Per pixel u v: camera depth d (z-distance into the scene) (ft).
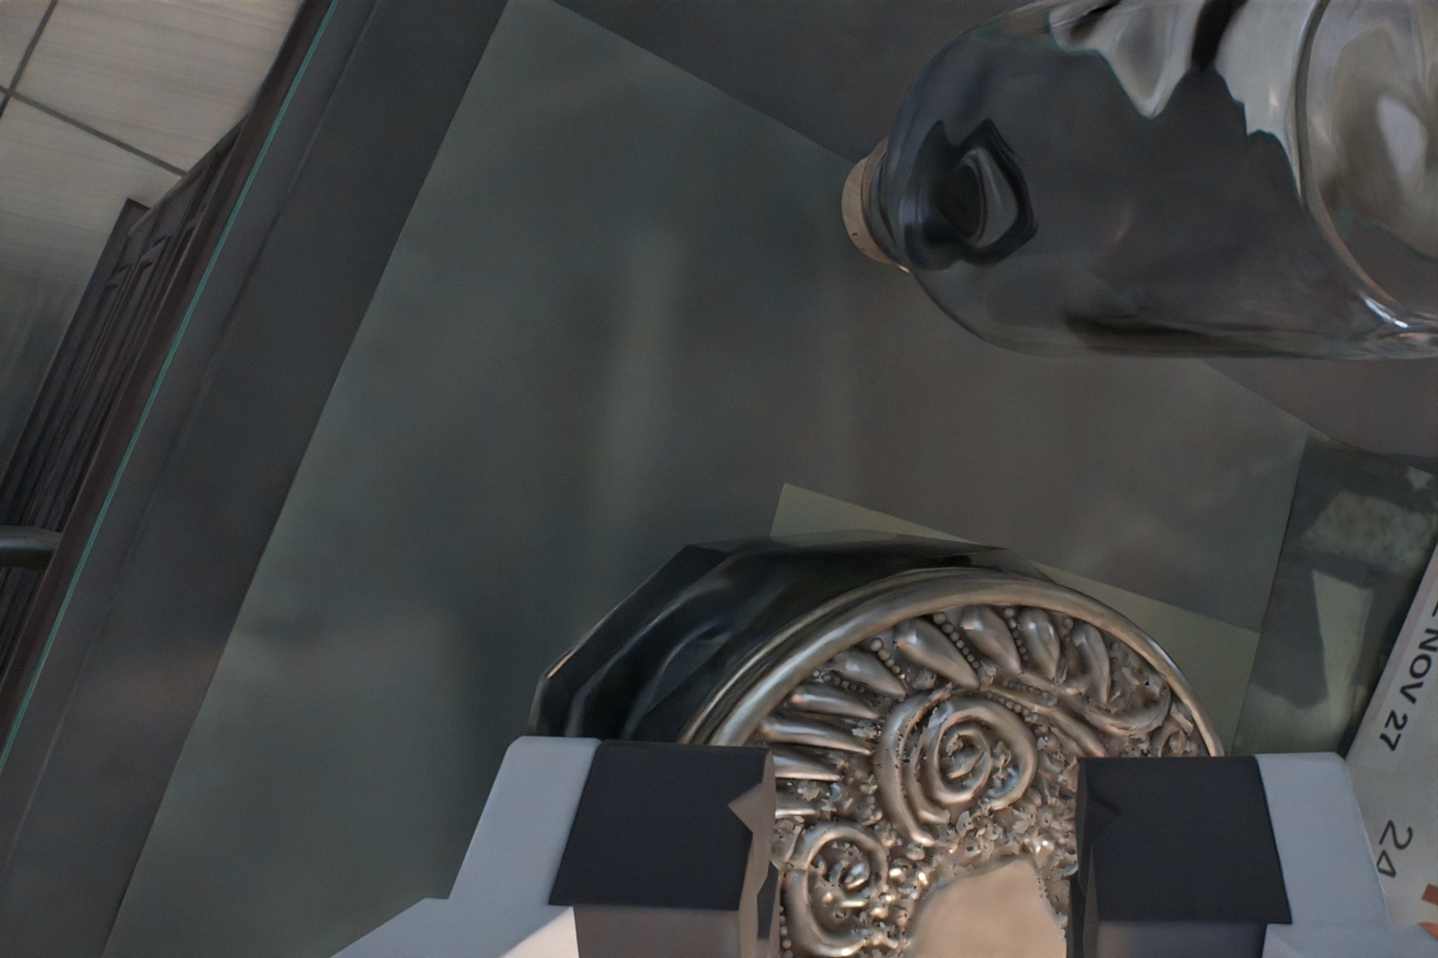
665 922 0.286
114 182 3.041
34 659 0.694
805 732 0.592
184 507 0.696
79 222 3.023
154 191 3.070
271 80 0.724
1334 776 0.307
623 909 0.286
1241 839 0.293
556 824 0.306
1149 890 0.283
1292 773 0.309
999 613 0.626
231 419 0.701
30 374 3.011
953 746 0.608
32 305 3.003
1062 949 0.628
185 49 3.070
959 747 0.609
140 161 3.056
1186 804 0.303
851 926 0.597
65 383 2.615
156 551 0.692
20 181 2.976
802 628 0.622
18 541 0.955
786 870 0.589
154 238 2.135
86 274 3.036
